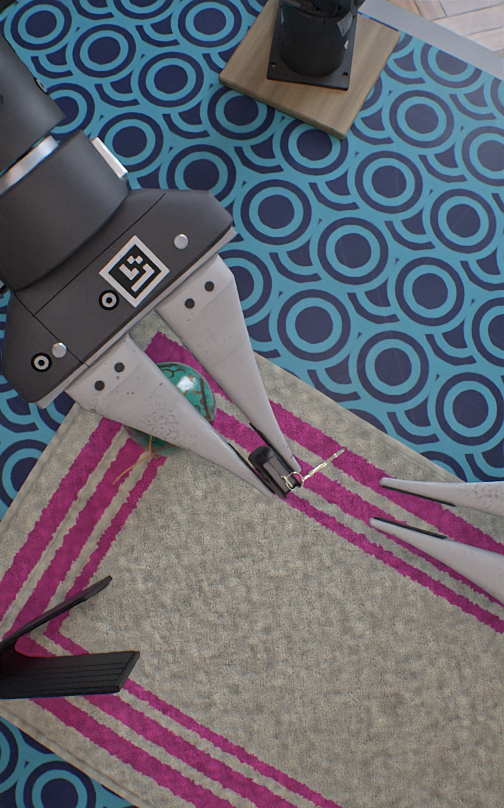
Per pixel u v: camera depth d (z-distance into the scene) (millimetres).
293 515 491
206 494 494
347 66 531
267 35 541
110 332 230
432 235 526
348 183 532
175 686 473
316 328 515
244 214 529
